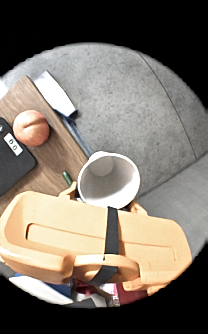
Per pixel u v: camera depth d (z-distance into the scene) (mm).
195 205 773
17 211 101
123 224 118
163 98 977
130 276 87
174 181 1132
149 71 907
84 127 1095
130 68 912
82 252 88
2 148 304
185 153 1124
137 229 116
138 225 121
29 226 97
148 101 995
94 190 194
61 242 93
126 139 1113
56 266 68
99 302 502
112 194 188
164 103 990
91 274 82
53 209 115
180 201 896
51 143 313
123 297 288
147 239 109
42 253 72
